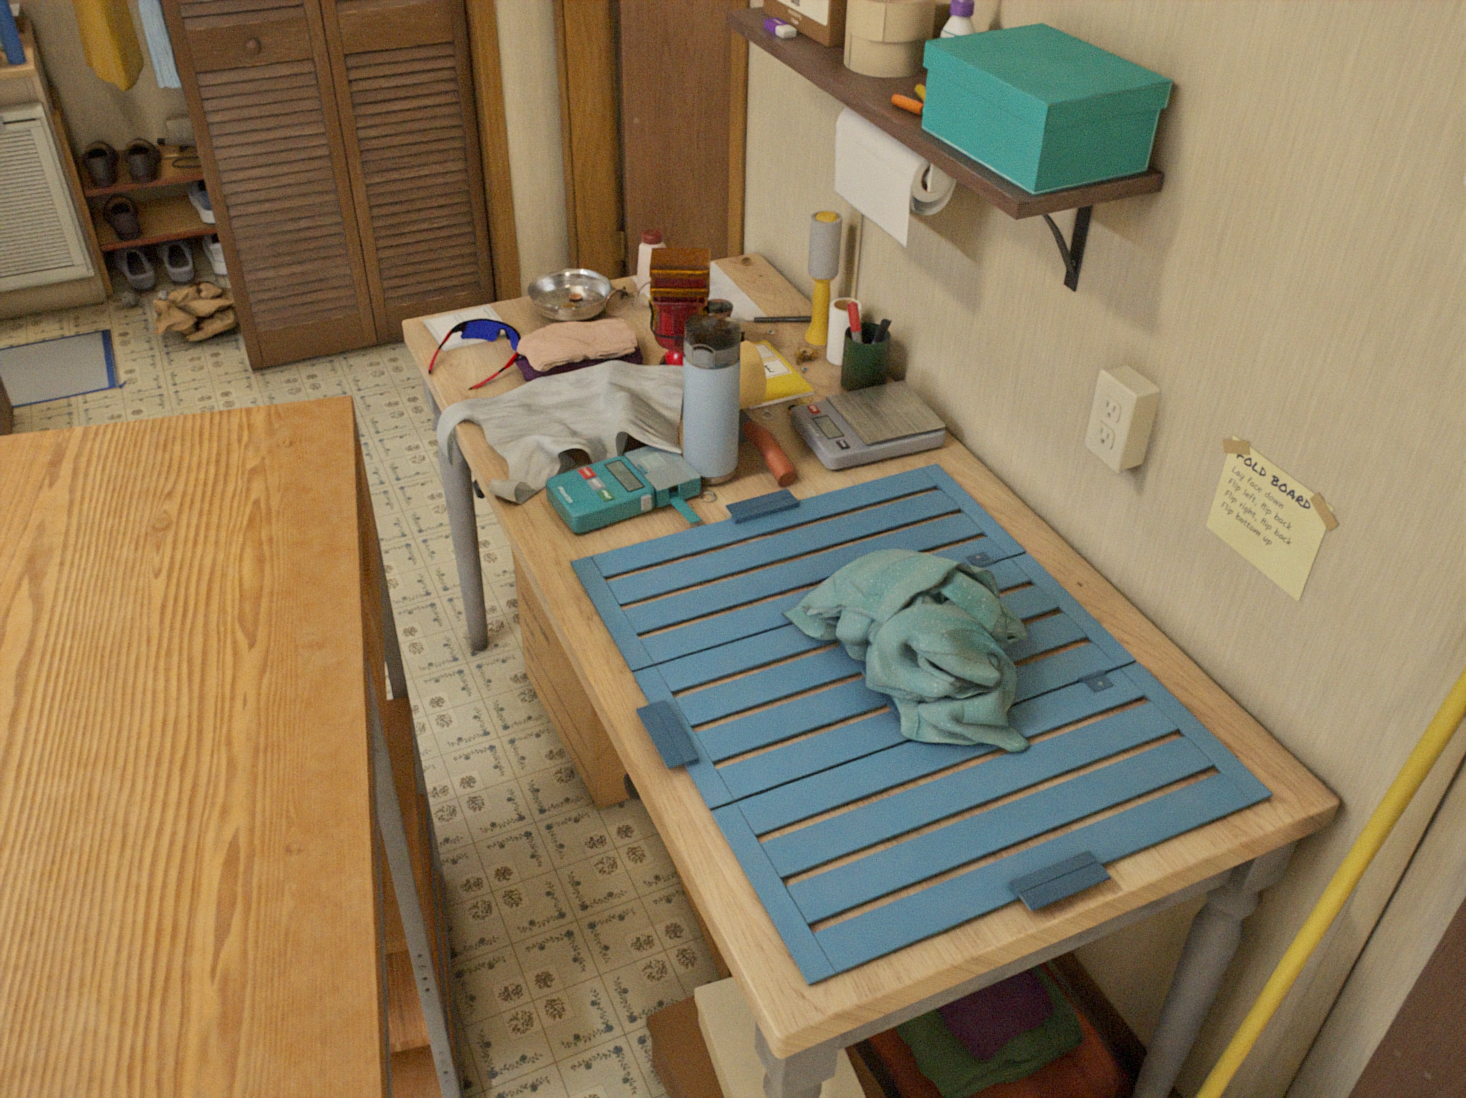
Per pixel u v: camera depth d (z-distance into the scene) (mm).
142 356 3655
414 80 3321
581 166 3518
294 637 1296
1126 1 1449
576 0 3256
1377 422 1277
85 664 1262
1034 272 1729
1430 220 1168
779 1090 1306
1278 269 1344
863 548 1767
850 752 1471
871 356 2048
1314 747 1467
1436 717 1212
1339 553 1363
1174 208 1460
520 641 2735
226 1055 941
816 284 2172
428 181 3489
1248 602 1507
